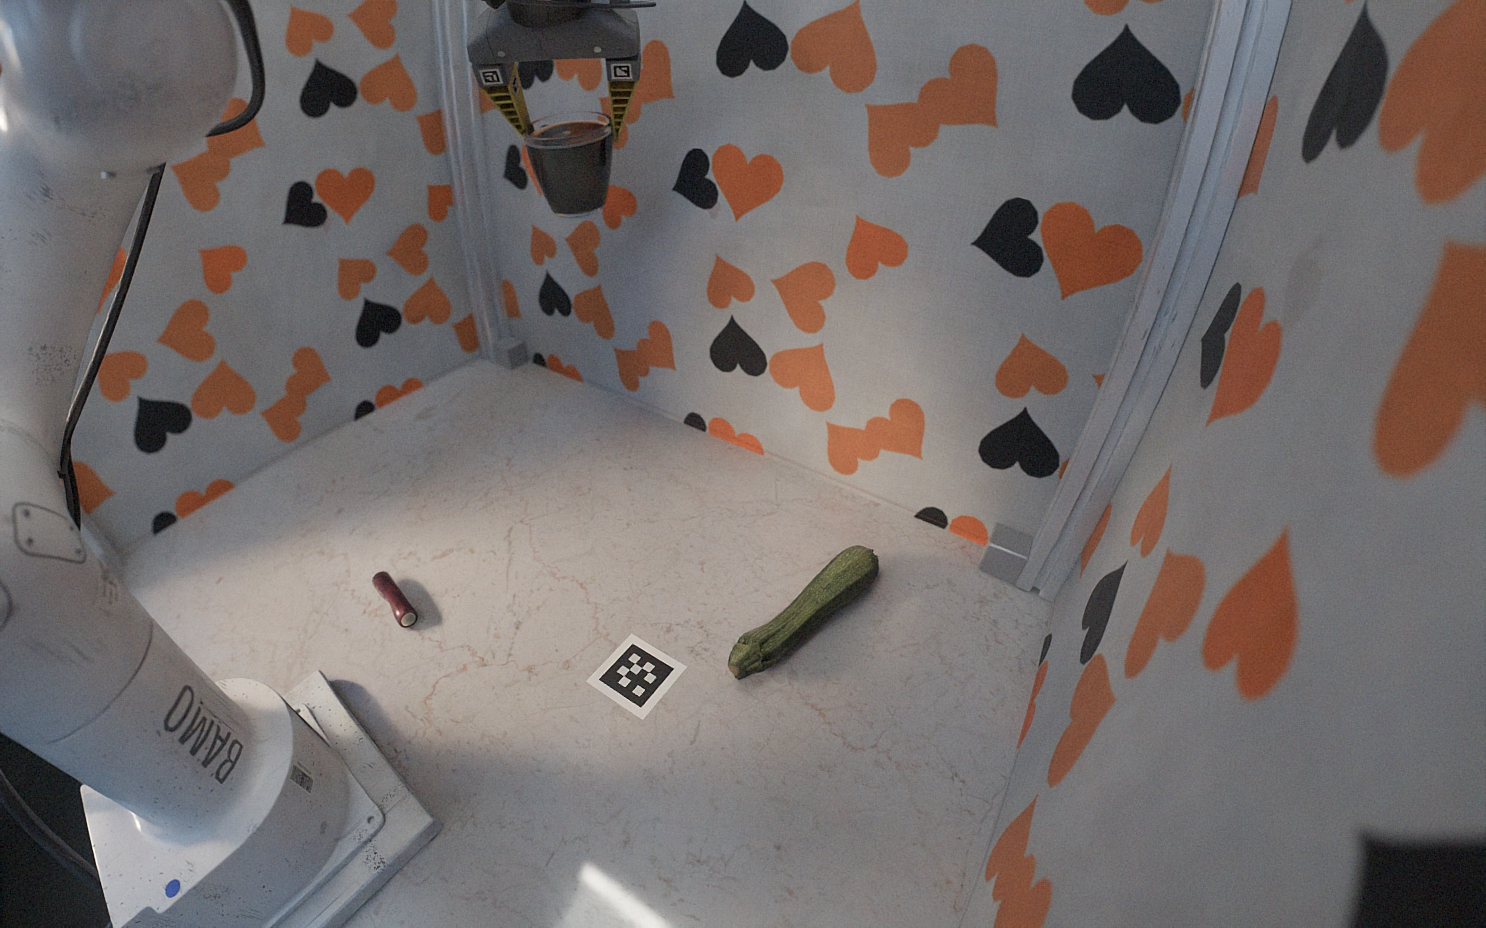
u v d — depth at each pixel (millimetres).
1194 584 181
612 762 330
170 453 434
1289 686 98
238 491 511
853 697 382
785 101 407
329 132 474
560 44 325
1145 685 188
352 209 539
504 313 766
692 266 547
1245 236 222
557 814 296
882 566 493
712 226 510
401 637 390
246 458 521
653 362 649
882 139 385
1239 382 195
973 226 382
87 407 343
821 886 271
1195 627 166
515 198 640
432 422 650
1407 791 52
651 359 648
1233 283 230
